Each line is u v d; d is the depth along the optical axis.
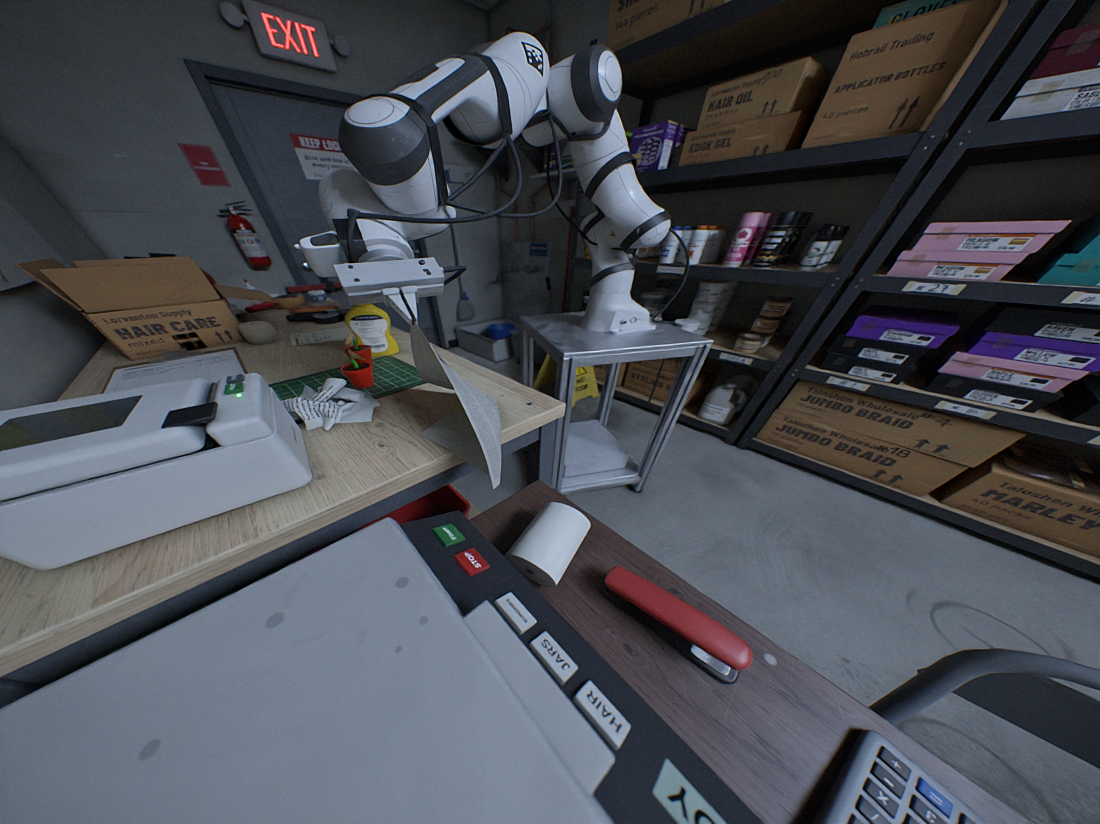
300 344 0.876
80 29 1.215
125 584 0.278
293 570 0.270
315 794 0.162
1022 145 0.936
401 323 2.695
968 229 0.860
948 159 0.812
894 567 1.038
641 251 1.614
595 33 1.588
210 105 1.482
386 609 0.241
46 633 0.247
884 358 1.101
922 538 1.134
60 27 1.191
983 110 0.750
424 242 2.401
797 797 0.244
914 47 0.798
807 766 0.258
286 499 0.364
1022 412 0.936
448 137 2.145
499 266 2.937
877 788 0.239
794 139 1.072
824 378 1.220
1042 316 0.848
